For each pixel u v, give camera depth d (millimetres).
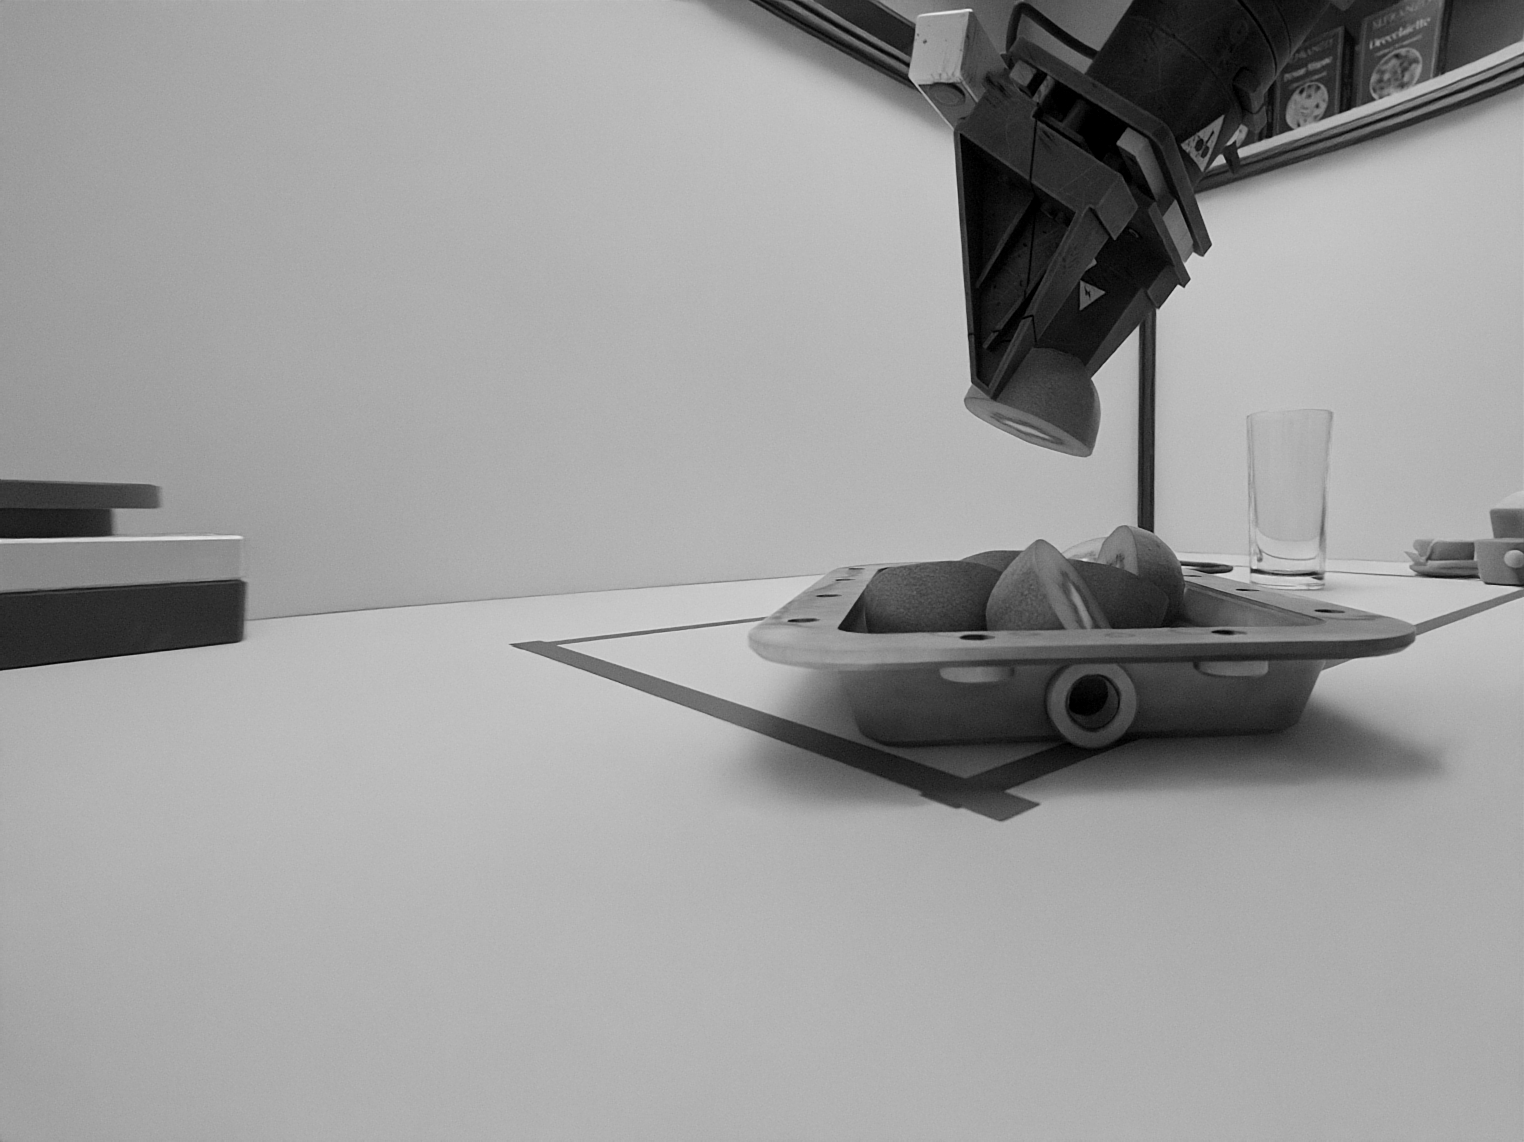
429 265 572
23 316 491
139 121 514
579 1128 98
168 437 507
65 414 494
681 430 698
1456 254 948
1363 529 1023
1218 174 1135
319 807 201
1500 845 169
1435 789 200
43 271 494
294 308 533
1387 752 229
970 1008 112
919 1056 103
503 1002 120
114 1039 134
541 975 124
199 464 512
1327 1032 109
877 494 856
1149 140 270
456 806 192
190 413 511
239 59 534
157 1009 138
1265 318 1106
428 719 269
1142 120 268
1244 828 174
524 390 610
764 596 613
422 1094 107
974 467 965
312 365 536
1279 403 1094
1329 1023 111
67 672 399
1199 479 1179
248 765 239
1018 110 285
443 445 575
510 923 139
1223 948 128
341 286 545
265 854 180
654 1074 103
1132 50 293
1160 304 364
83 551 422
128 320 504
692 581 707
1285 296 1087
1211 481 1165
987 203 312
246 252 525
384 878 161
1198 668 219
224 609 440
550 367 622
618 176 658
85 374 497
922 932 132
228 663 389
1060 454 1088
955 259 936
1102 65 300
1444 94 941
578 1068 106
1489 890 149
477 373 589
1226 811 184
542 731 250
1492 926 138
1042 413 304
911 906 140
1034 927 133
